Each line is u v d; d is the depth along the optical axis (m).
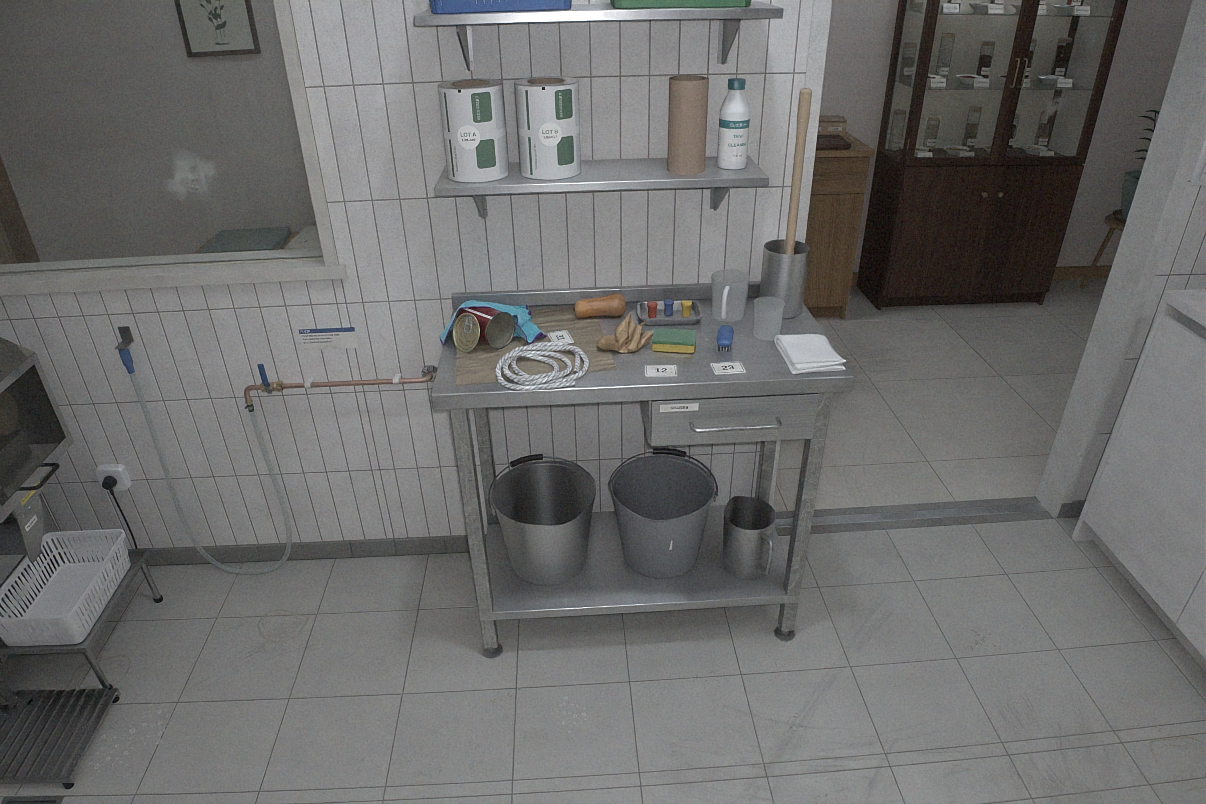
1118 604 2.213
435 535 2.427
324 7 1.645
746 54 1.749
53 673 2.052
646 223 1.945
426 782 1.785
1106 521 2.294
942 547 2.447
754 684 2.012
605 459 2.315
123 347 1.981
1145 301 2.140
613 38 1.716
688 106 1.647
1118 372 2.260
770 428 1.688
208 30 3.411
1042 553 2.410
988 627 2.156
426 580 2.362
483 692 2.004
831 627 2.174
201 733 1.896
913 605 2.237
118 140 3.640
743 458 2.343
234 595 2.311
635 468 2.190
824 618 2.203
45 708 1.913
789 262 1.850
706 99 1.660
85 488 2.258
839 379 1.676
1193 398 1.934
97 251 3.916
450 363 1.754
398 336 2.065
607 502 2.399
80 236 3.869
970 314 3.942
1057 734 1.852
